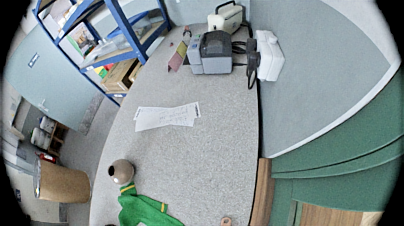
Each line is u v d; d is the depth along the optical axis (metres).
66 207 0.903
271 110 0.289
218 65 0.418
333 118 0.077
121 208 0.272
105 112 1.799
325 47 0.080
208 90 0.432
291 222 0.126
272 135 0.263
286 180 0.186
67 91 1.191
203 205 0.263
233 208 0.247
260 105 0.416
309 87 0.123
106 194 0.298
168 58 0.580
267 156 0.275
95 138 1.568
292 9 0.129
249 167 0.291
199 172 0.307
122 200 0.266
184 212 0.259
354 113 0.056
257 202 0.235
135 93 0.499
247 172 0.286
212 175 0.298
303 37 0.121
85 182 1.104
